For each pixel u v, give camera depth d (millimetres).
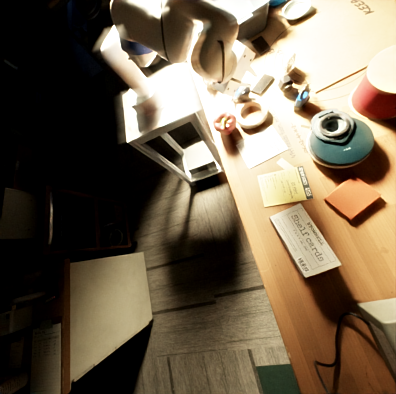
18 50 2691
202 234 1480
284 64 642
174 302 1428
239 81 488
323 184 507
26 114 2381
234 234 1388
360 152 460
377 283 418
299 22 661
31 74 2394
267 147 588
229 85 471
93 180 2122
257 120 601
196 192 1594
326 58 587
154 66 2225
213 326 1285
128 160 1993
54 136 2569
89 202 1388
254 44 701
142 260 1554
